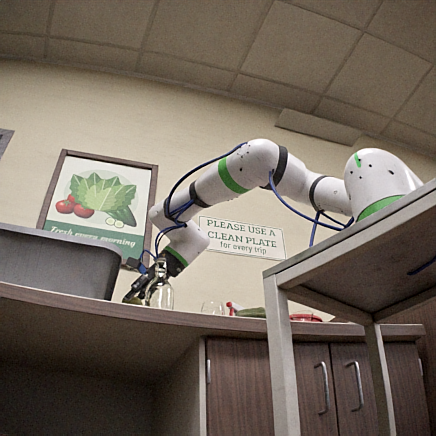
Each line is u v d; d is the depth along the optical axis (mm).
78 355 1048
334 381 886
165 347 963
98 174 1887
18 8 2017
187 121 2353
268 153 1060
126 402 1244
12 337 956
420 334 1012
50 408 1138
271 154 1063
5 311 807
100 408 1199
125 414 1213
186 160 2135
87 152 1962
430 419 909
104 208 1774
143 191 1905
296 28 2256
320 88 2632
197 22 2224
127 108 2274
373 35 2268
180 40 2326
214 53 2412
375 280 684
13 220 1586
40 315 813
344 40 2310
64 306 784
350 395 869
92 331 879
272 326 595
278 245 1942
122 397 1252
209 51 2399
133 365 1109
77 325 852
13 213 1607
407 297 758
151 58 2426
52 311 792
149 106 2344
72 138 1993
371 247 547
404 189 672
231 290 1708
